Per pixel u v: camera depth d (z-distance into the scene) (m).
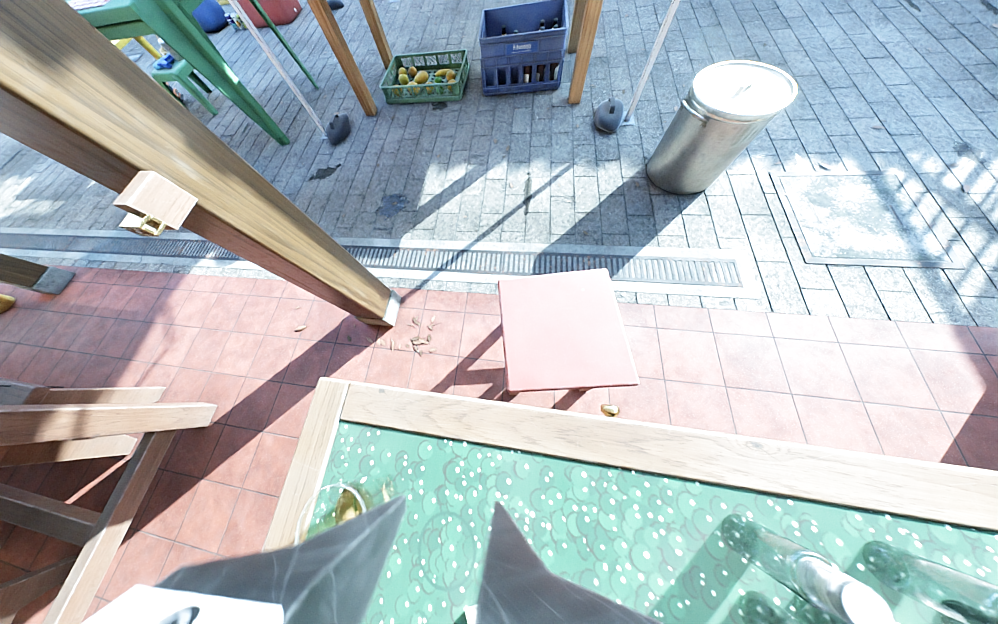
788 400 0.886
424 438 0.325
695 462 0.276
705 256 1.122
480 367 1.071
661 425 0.294
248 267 1.461
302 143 1.854
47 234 1.844
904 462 0.254
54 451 0.945
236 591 0.057
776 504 0.258
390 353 1.148
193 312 1.391
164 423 0.988
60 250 1.753
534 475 0.295
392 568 0.280
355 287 0.901
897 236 1.044
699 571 0.247
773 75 0.961
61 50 0.312
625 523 0.268
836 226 1.093
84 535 0.876
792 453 0.268
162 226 0.384
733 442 0.278
